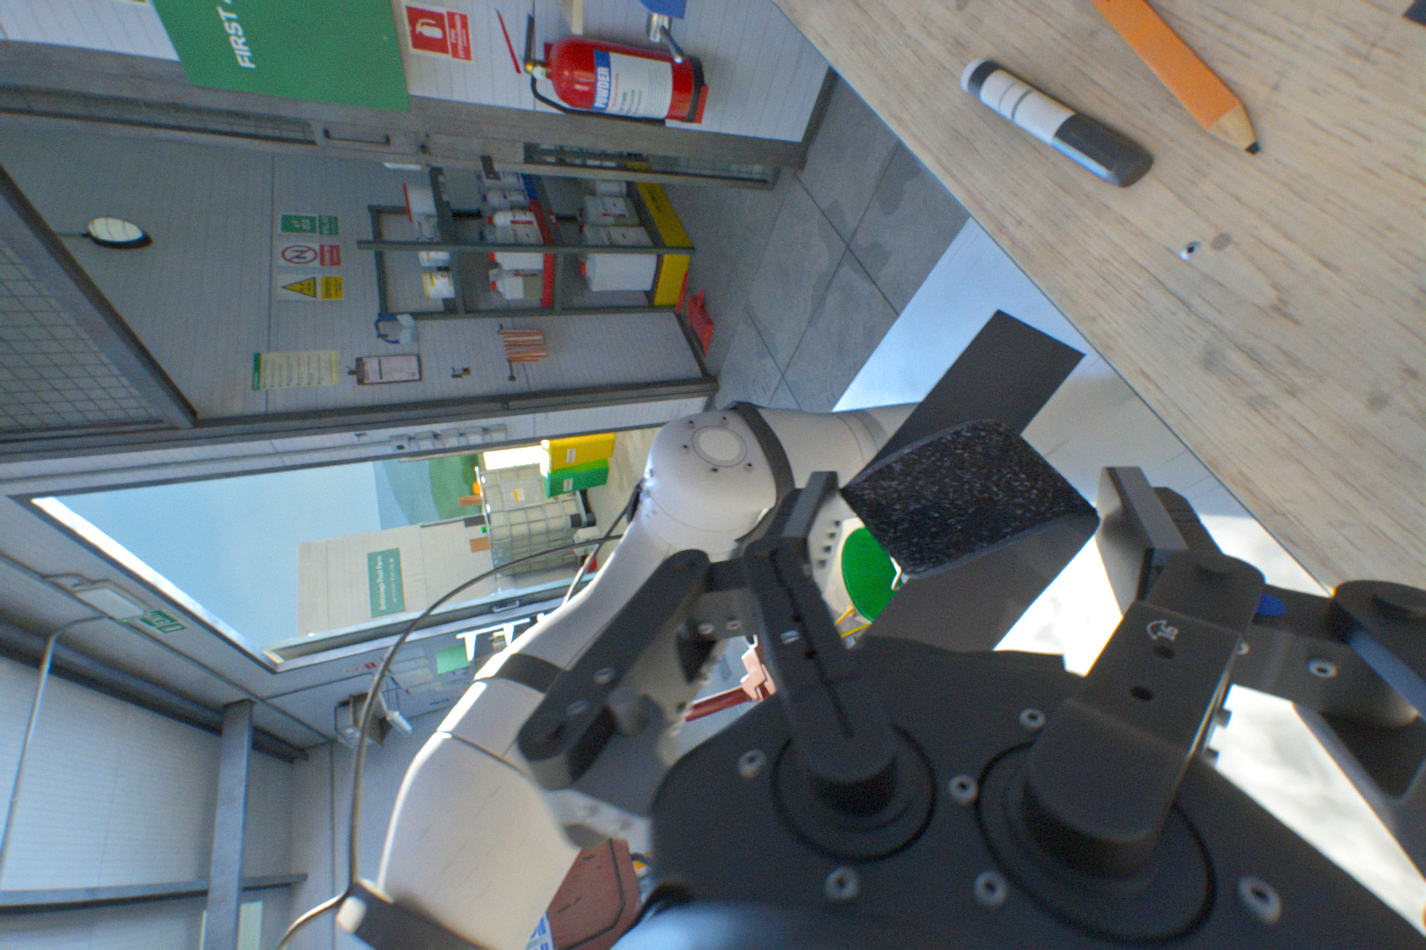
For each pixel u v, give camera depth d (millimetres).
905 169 1525
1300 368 236
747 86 1647
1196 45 252
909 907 60
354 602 6236
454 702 5803
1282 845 59
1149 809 56
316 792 5184
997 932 57
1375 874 327
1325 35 218
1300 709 92
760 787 76
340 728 4548
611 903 1593
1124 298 291
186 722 3682
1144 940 54
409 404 2268
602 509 5846
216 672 3493
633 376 2761
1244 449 257
